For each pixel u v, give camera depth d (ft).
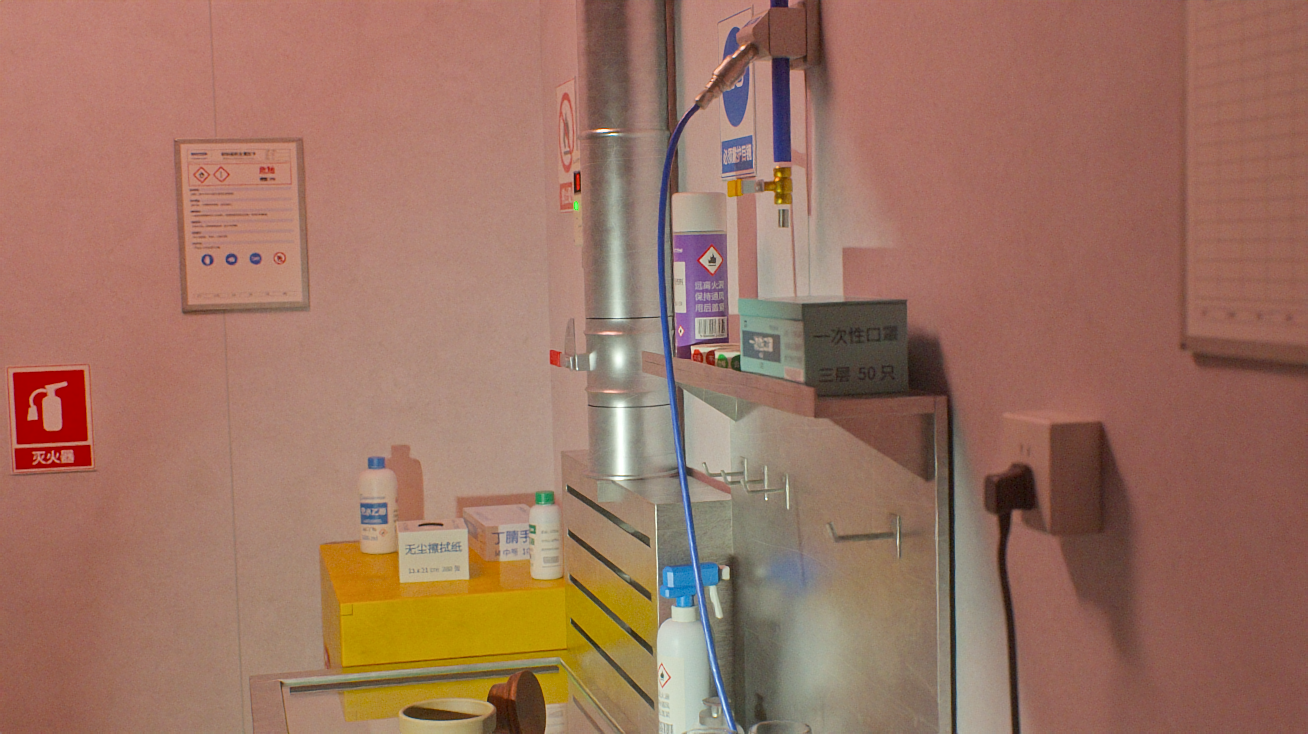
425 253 11.214
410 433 11.279
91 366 10.787
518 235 11.346
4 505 10.729
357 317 11.144
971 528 5.096
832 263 6.140
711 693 7.068
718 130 7.439
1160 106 3.979
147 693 11.015
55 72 10.609
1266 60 3.527
